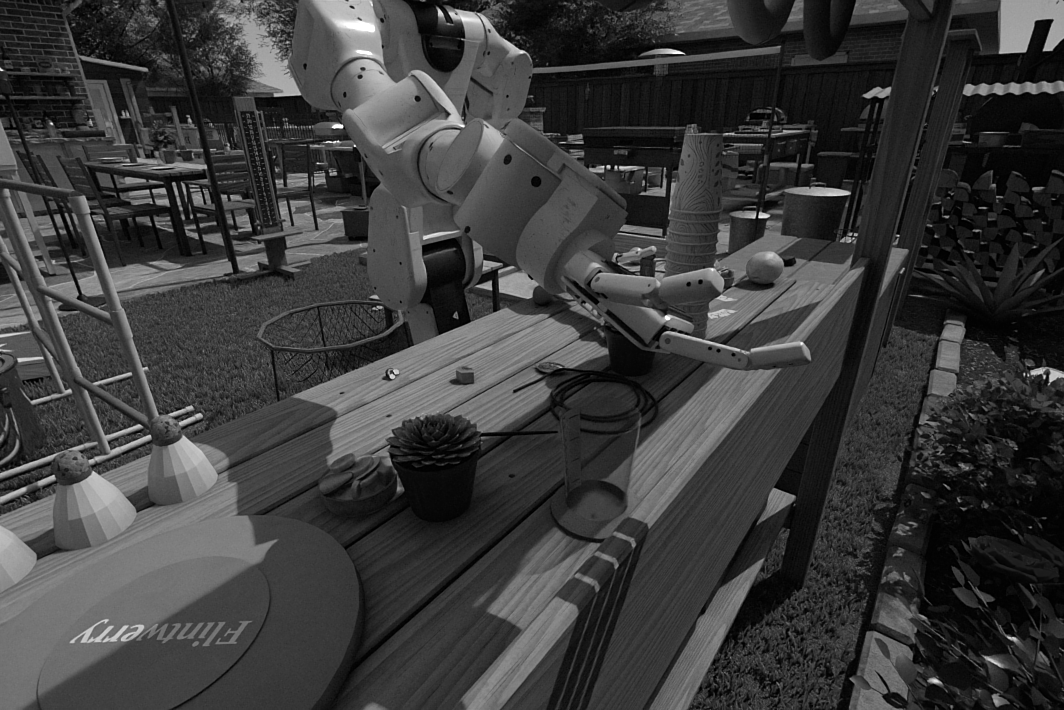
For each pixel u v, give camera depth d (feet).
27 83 23.973
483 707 0.903
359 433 2.234
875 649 3.868
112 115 48.739
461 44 3.310
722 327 3.255
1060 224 10.677
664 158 15.631
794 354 1.015
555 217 1.293
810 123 30.213
